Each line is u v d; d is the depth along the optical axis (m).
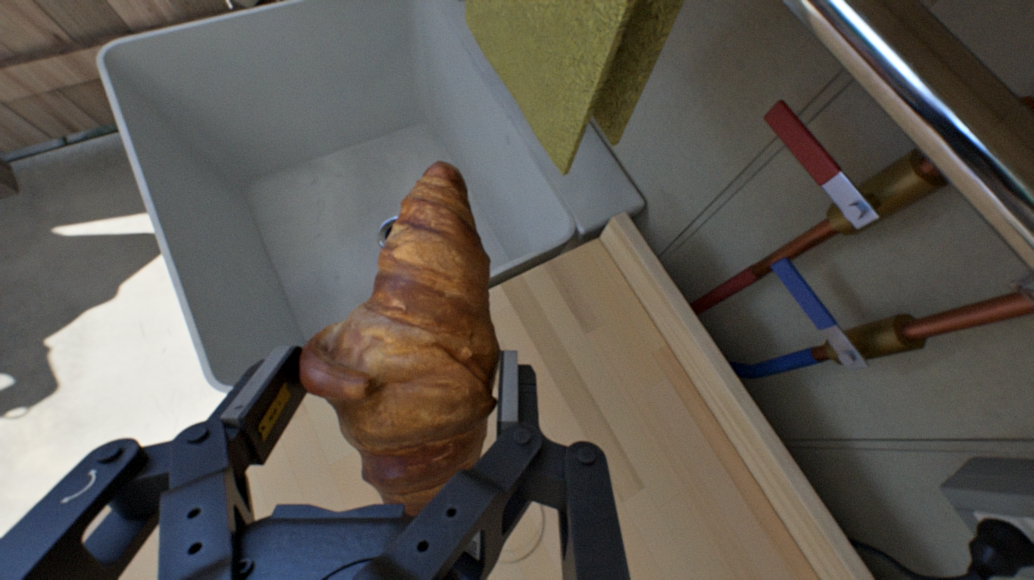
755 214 0.442
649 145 0.543
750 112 0.396
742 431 0.427
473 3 0.314
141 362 1.226
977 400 0.331
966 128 0.111
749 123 0.402
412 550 0.088
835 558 0.384
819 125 0.346
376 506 0.103
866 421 0.433
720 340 0.590
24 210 1.327
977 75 0.110
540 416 0.435
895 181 0.277
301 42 0.680
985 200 0.114
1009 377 0.306
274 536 0.094
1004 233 0.114
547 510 0.406
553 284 0.487
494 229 0.876
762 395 0.562
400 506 0.103
